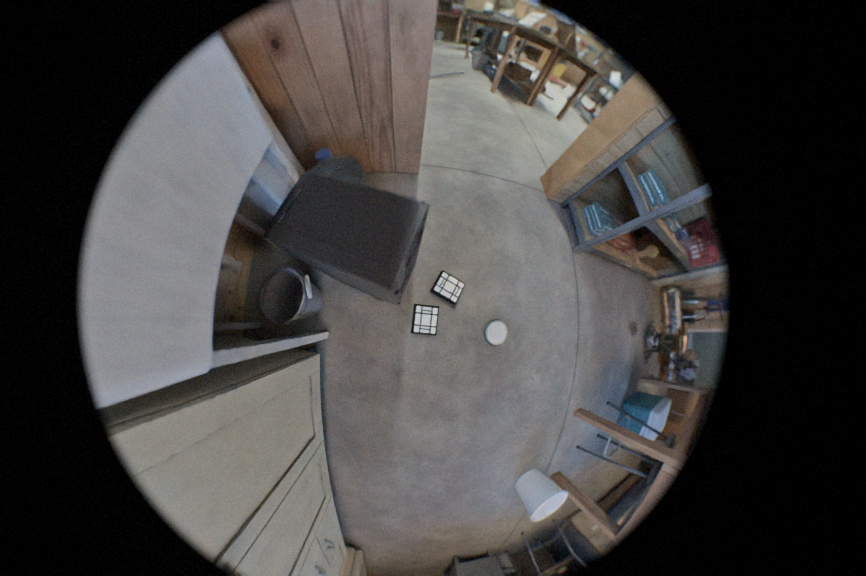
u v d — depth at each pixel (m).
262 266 0.759
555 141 0.927
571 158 0.530
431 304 0.739
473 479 0.625
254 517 0.120
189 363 0.128
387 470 0.640
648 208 0.249
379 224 0.296
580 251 0.735
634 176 0.270
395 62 0.245
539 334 0.723
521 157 0.864
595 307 0.739
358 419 0.677
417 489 0.621
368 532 0.551
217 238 0.176
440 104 0.936
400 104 0.411
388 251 0.290
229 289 0.617
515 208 0.803
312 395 0.528
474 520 0.565
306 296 0.563
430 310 0.707
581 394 0.675
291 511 0.238
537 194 0.822
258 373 0.309
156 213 0.067
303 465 0.378
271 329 0.722
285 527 0.180
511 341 0.720
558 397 0.679
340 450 0.652
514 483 0.608
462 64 1.172
